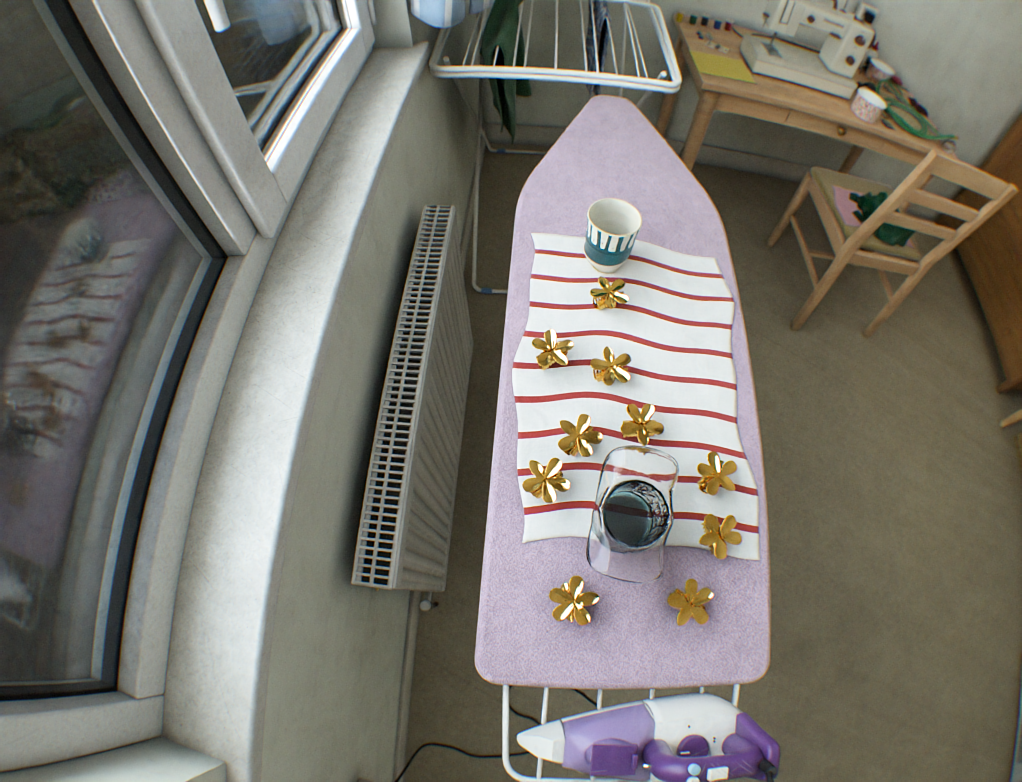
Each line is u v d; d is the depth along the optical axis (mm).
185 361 476
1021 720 949
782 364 1644
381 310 862
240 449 490
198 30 325
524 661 510
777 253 1863
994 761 926
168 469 428
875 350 1671
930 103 1416
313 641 603
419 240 952
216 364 499
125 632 358
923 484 1436
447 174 1351
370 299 794
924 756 1015
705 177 2046
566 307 699
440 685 1240
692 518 573
